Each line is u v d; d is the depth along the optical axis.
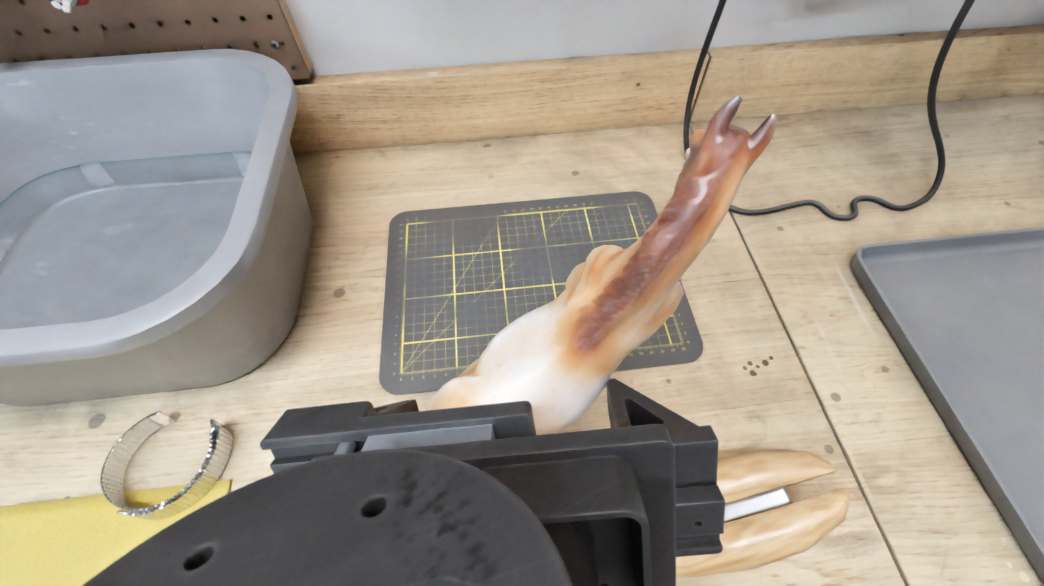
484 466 0.127
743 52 0.535
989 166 0.559
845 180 0.548
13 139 0.452
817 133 0.594
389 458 0.060
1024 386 0.403
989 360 0.416
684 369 0.418
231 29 0.446
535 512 0.111
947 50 0.413
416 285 0.466
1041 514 0.348
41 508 0.356
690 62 0.535
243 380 0.415
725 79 0.559
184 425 0.393
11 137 0.450
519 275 0.472
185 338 0.326
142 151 0.484
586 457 0.125
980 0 0.535
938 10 0.539
